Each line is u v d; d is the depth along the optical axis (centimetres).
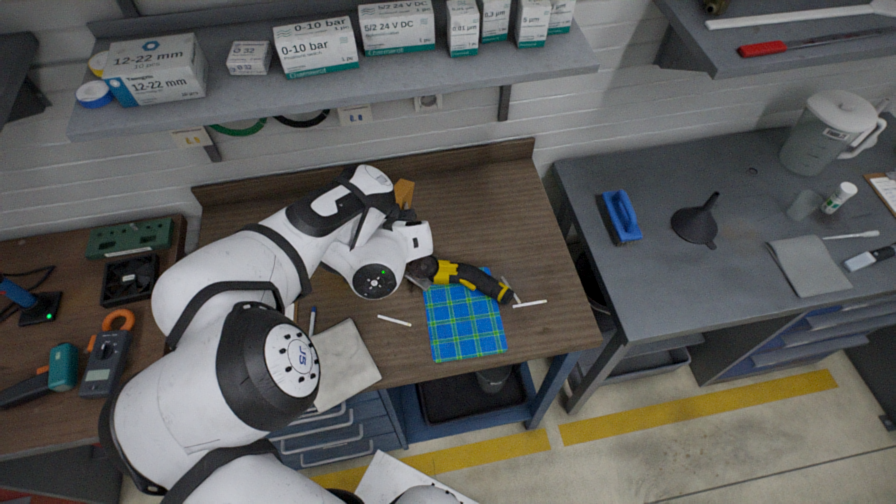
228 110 79.3
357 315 114.2
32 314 114.4
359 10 82.4
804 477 177.3
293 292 58.2
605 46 116.1
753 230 132.0
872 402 191.8
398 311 114.7
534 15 82.8
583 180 141.7
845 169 143.8
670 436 185.1
